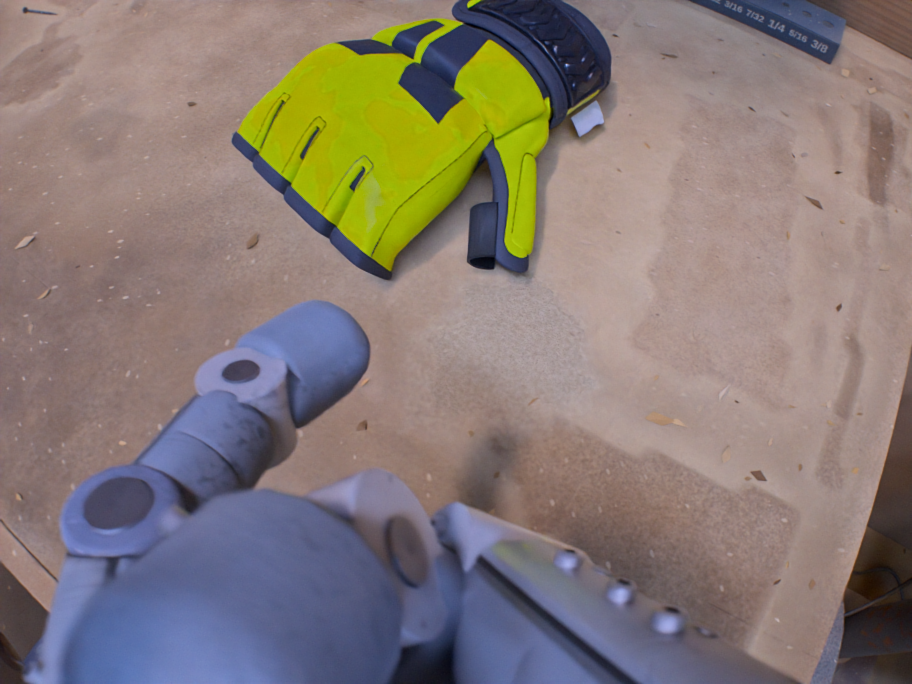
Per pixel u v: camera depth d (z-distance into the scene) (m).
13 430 0.282
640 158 0.364
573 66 0.322
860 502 0.270
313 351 0.114
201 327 0.310
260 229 0.337
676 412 0.292
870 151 0.377
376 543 0.051
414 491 0.274
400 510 0.058
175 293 0.319
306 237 0.335
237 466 0.094
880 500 1.009
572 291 0.321
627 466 0.280
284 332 0.114
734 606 0.251
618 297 0.320
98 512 0.076
